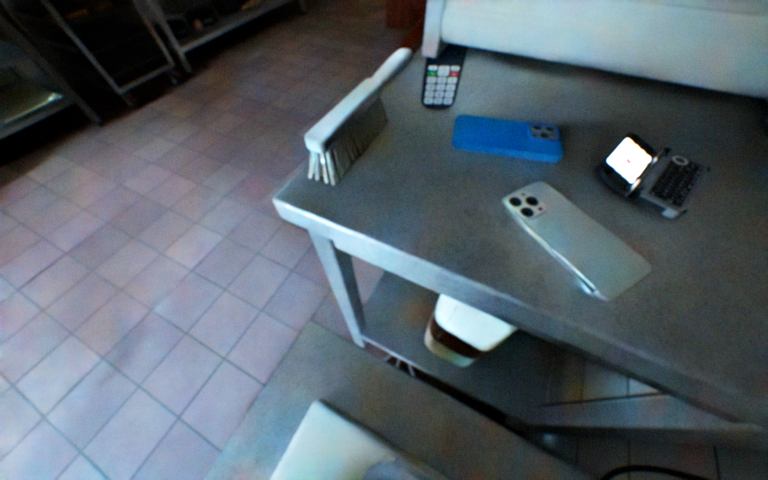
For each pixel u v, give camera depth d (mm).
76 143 1724
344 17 2925
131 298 1116
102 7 1685
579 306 252
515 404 715
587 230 292
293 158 1604
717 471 335
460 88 482
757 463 302
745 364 222
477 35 174
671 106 438
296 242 1261
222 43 2584
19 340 1027
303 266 1188
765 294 256
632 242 291
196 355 985
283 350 990
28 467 812
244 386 925
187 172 1550
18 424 874
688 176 328
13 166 1606
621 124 412
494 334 496
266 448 418
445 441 419
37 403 907
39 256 1241
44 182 1523
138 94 2063
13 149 1700
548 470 397
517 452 410
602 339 239
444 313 550
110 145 1709
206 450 828
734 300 253
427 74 401
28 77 1834
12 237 1306
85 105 1720
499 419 860
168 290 1133
